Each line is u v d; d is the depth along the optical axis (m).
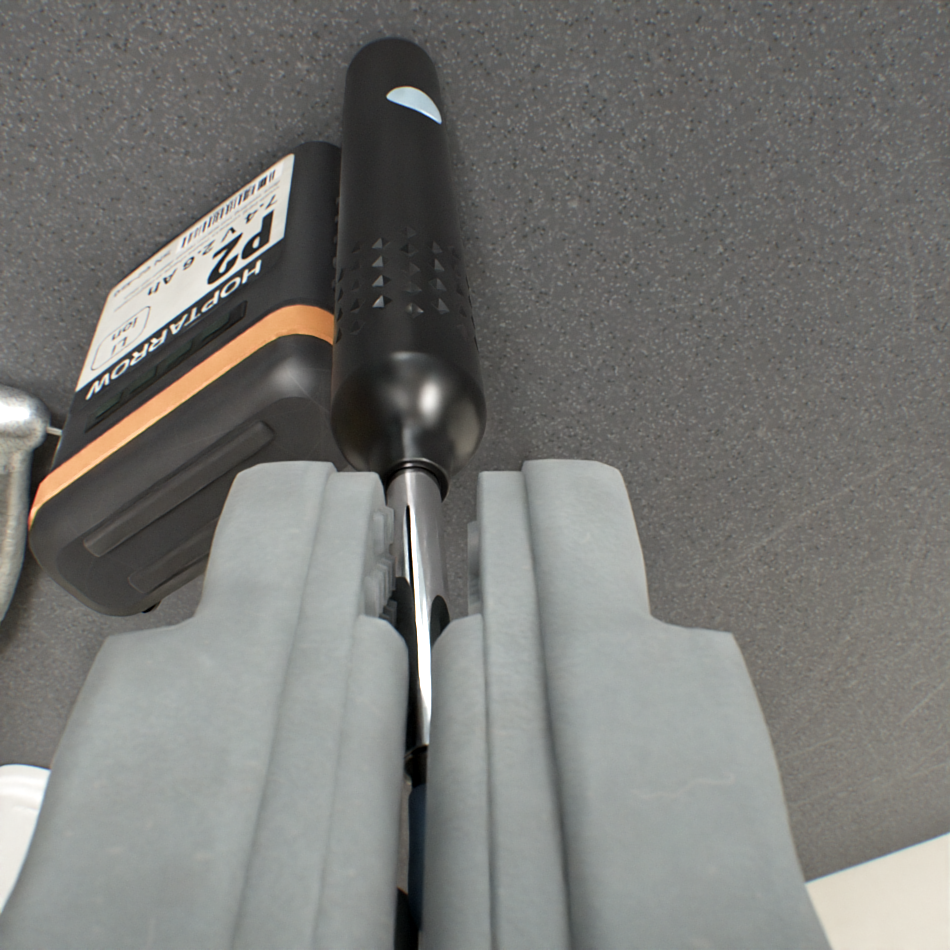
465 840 0.053
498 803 0.054
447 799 0.056
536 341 0.238
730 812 0.053
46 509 0.166
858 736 0.323
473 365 0.120
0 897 0.276
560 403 0.248
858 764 0.331
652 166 0.217
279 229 0.181
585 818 0.052
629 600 0.070
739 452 0.259
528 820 0.053
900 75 0.209
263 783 0.055
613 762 0.055
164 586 0.170
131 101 0.201
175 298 0.190
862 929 0.351
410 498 0.106
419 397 0.113
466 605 0.280
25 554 0.261
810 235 0.228
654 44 0.203
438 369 0.114
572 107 0.209
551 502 0.079
